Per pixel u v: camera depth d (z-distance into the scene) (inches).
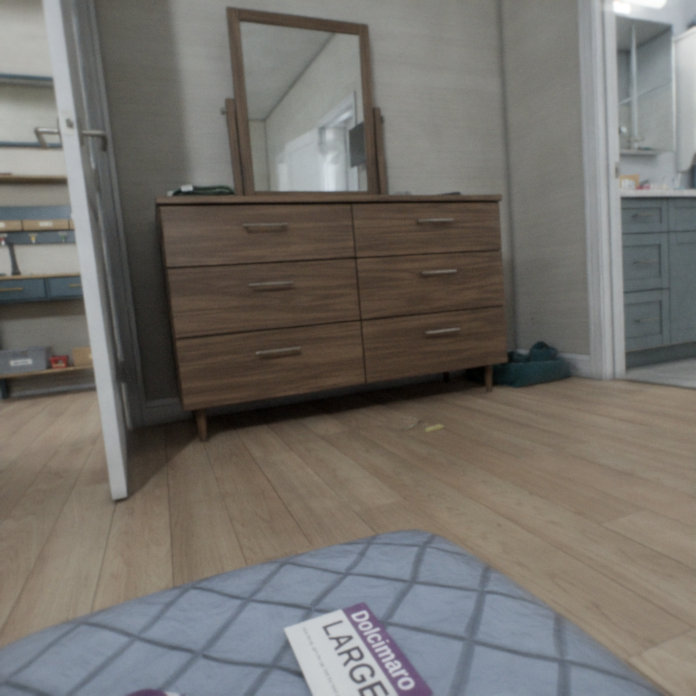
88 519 46.18
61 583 35.15
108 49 77.94
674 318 97.78
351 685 12.89
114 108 78.77
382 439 64.01
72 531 43.81
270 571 19.04
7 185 130.52
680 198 96.22
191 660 14.45
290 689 13.09
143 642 15.48
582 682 12.63
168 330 83.86
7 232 130.80
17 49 129.38
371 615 15.66
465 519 39.69
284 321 71.13
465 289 81.79
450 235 80.10
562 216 94.03
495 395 84.48
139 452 67.84
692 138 120.52
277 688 13.13
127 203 80.33
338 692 12.69
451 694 12.49
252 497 48.17
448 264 80.31
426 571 18.09
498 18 103.22
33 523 46.37
